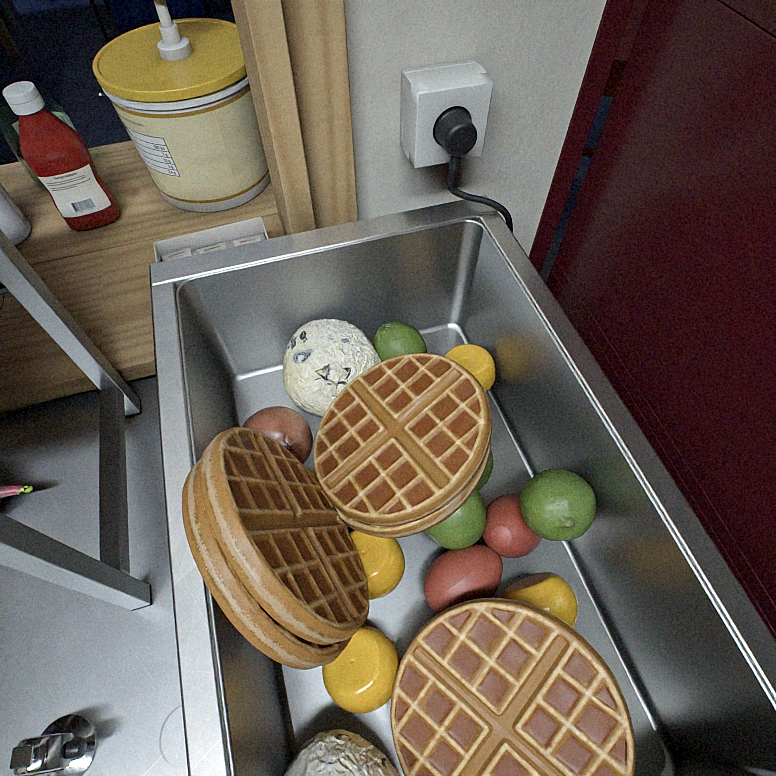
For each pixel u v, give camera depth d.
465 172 0.570
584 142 0.580
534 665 0.348
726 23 0.389
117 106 0.652
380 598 0.466
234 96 0.657
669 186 0.491
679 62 0.442
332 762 0.325
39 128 0.628
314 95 0.433
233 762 0.265
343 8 0.385
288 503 0.363
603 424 0.381
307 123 0.452
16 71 3.008
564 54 0.486
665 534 0.340
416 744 0.367
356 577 0.395
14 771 0.398
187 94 0.616
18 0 3.634
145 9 3.235
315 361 0.515
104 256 0.730
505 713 0.351
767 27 0.358
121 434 0.556
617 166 0.558
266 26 0.367
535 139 0.561
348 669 0.385
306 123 0.452
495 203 0.506
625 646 0.434
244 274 0.477
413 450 0.432
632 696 0.422
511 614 0.362
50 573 0.372
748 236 0.418
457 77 0.441
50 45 3.198
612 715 0.323
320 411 0.531
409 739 0.370
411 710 0.372
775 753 0.285
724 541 0.527
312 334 0.527
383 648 0.392
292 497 0.379
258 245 0.485
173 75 0.634
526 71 0.490
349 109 0.453
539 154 0.580
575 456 0.437
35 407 0.647
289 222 0.520
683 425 0.551
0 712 0.463
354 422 0.476
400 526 0.413
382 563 0.425
